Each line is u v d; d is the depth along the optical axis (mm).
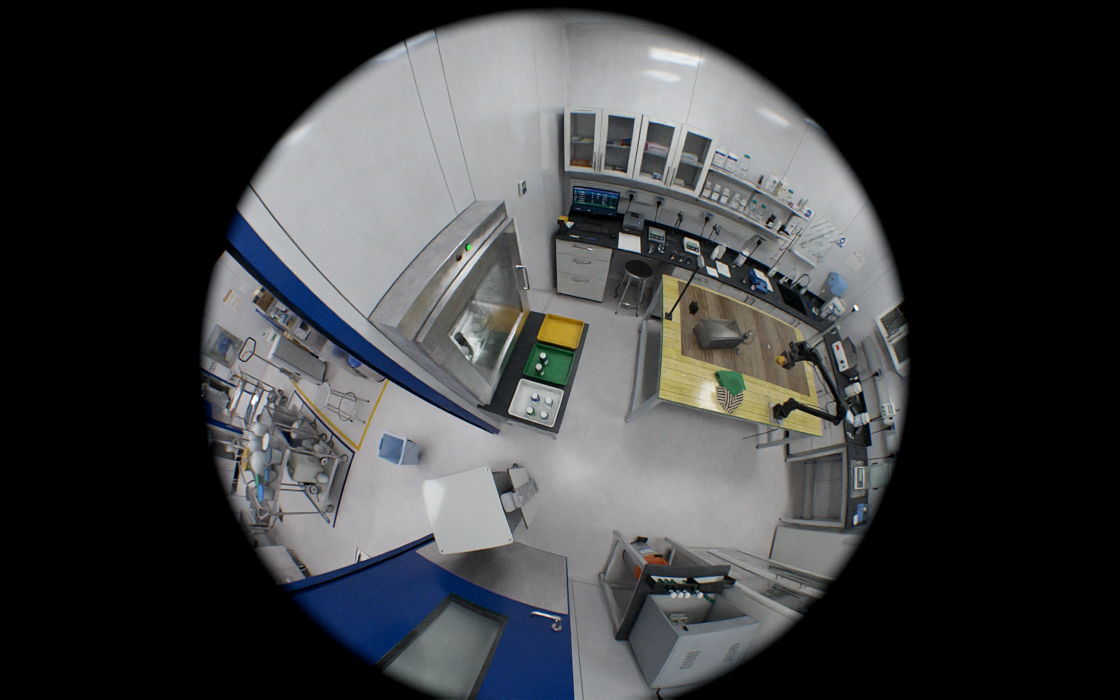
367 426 1975
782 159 742
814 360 715
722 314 1488
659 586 716
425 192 523
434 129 405
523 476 1375
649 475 1741
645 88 791
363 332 494
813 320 1415
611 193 1643
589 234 1858
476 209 736
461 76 326
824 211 809
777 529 1223
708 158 975
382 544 1393
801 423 1034
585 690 258
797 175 758
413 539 1466
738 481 1604
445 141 473
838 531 583
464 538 868
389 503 1612
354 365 1788
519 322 1290
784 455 1629
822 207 798
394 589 464
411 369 743
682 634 354
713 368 1281
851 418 877
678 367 1295
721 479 1642
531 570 1088
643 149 1129
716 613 512
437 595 559
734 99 565
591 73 782
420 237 592
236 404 1092
